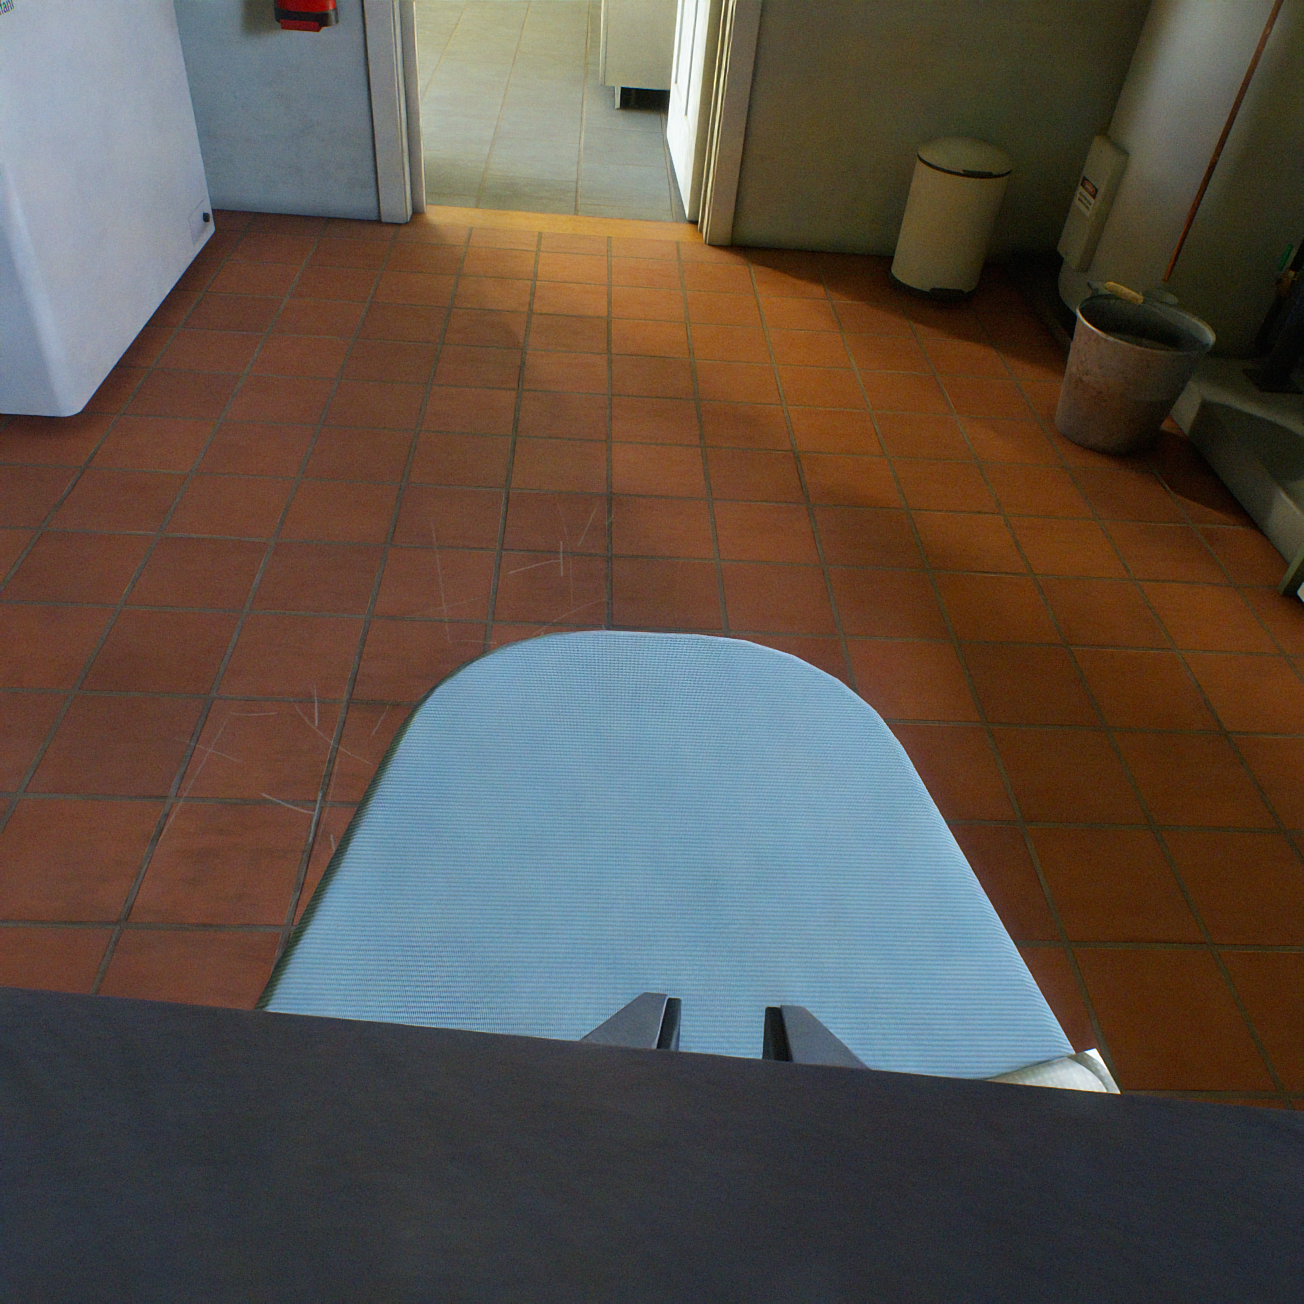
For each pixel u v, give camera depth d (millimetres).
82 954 1286
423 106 3951
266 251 2864
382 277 2801
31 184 1888
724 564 1982
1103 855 1534
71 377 2069
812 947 364
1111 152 2625
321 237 2964
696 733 436
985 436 2428
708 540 2035
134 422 2178
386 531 1972
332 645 1729
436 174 3419
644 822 399
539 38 4872
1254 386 2512
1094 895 1480
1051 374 2697
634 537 2022
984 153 2776
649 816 401
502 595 1860
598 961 353
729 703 451
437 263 2897
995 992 357
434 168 3459
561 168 3561
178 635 1717
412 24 2837
